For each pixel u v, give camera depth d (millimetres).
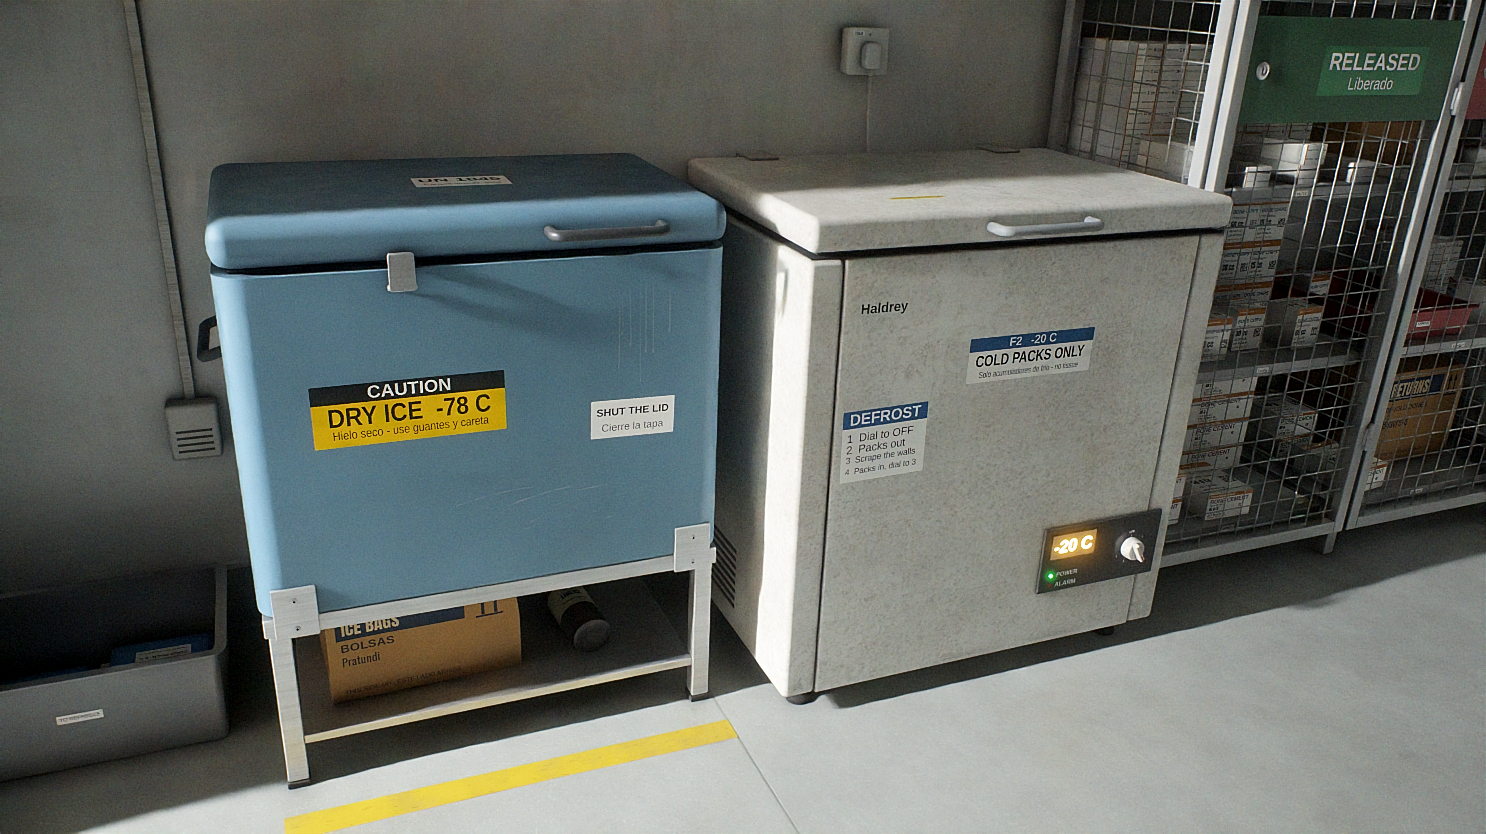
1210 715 1986
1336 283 2826
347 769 1771
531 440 1660
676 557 1828
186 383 1931
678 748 1848
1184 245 1877
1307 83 2014
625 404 1697
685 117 2112
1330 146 2485
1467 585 2453
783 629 1858
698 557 1845
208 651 1758
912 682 2044
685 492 1794
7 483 1890
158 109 1779
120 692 1729
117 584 1940
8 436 1865
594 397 1674
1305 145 2176
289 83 1837
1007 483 1916
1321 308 2405
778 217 1697
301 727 1695
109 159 1778
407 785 1743
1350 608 2344
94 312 1848
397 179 1698
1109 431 1964
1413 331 2381
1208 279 1925
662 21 2032
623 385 1685
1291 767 1864
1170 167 2160
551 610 1999
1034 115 2405
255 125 1840
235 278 1426
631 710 1937
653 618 2041
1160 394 1979
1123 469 2011
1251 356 2358
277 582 1590
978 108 2346
